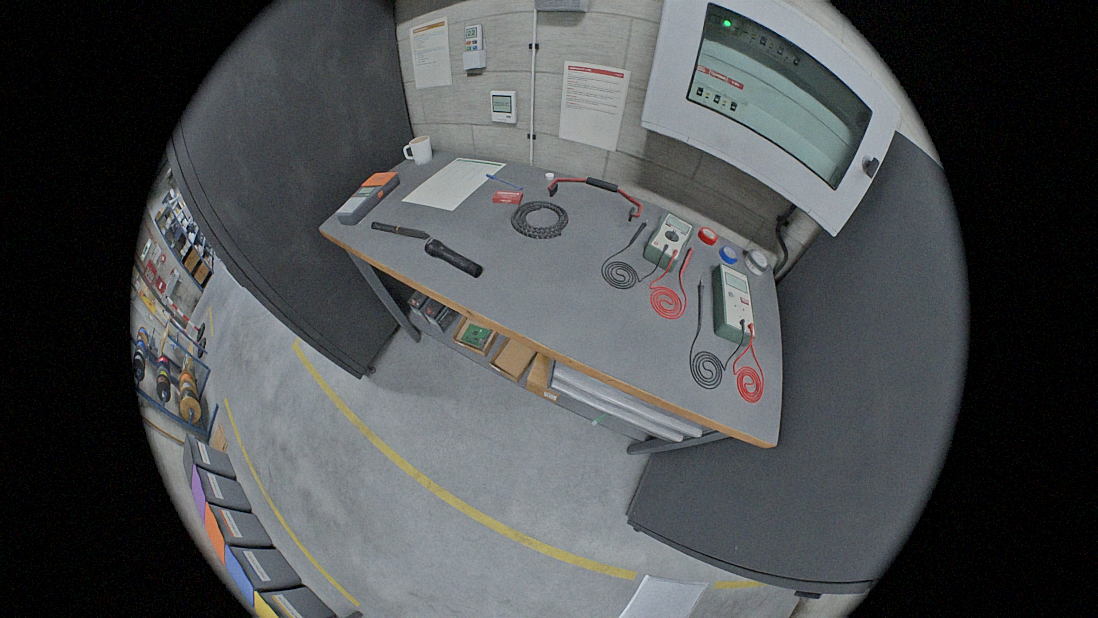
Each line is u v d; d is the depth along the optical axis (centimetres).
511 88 57.0
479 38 42.4
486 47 46.3
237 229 31.9
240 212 30.9
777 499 28.2
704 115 31.3
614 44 37.0
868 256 22.2
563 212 61.8
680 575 74.5
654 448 83.9
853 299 26.6
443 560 78.1
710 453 62.4
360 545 72.4
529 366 115.1
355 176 68.5
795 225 48.1
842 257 31.3
